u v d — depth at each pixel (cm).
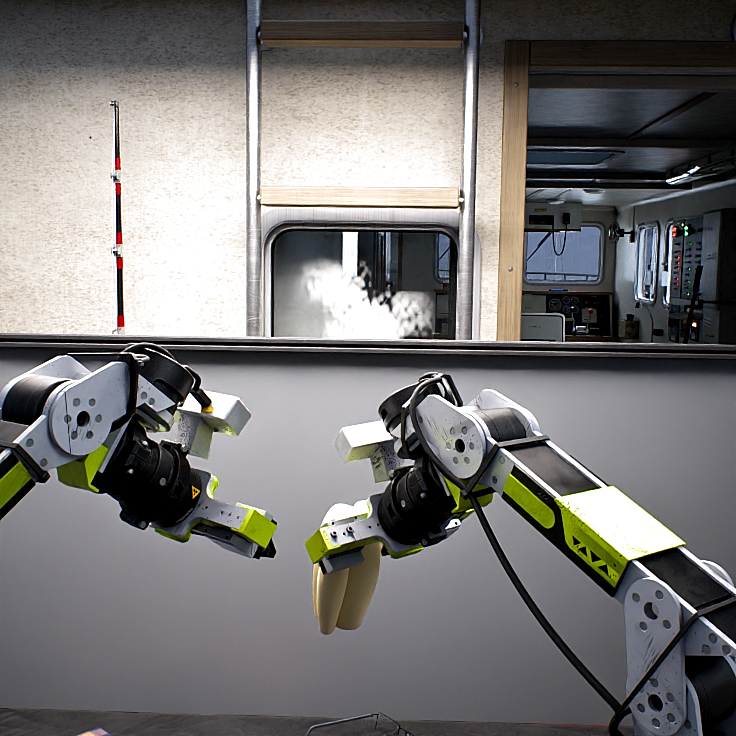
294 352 141.6
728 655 60.1
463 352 138.8
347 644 146.6
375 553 96.7
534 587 144.6
